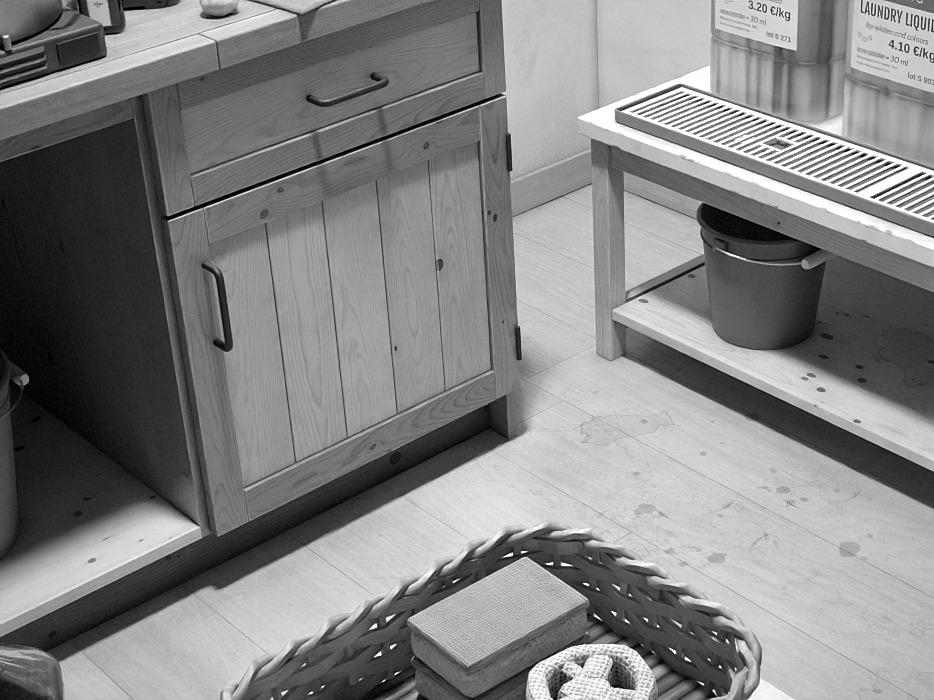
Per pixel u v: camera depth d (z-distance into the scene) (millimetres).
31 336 2809
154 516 2590
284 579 2637
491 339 2797
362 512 2778
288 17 2294
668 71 3547
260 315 2476
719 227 2999
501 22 2571
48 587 2453
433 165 2590
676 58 3515
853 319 3010
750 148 2740
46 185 2542
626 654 1138
